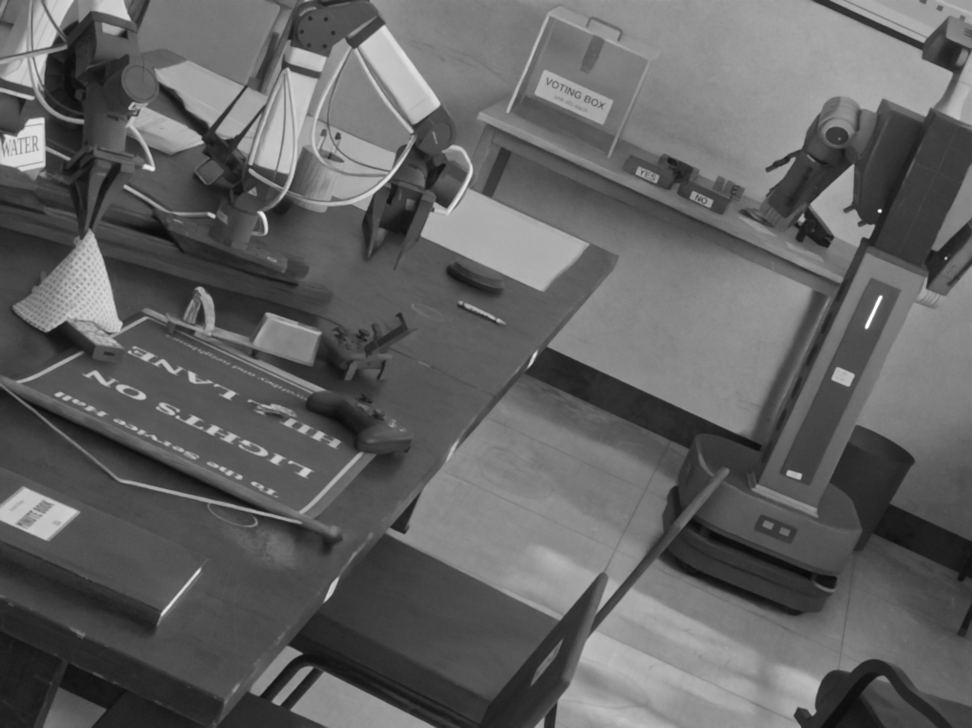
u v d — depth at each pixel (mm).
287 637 2746
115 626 2551
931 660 6254
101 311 3363
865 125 5969
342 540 3060
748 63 6924
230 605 2726
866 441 7016
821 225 6732
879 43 6867
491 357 4163
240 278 3881
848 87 6903
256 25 6993
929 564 7100
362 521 3153
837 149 6025
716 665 5547
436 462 3511
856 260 5917
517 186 7080
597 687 5118
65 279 3340
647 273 7086
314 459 3296
